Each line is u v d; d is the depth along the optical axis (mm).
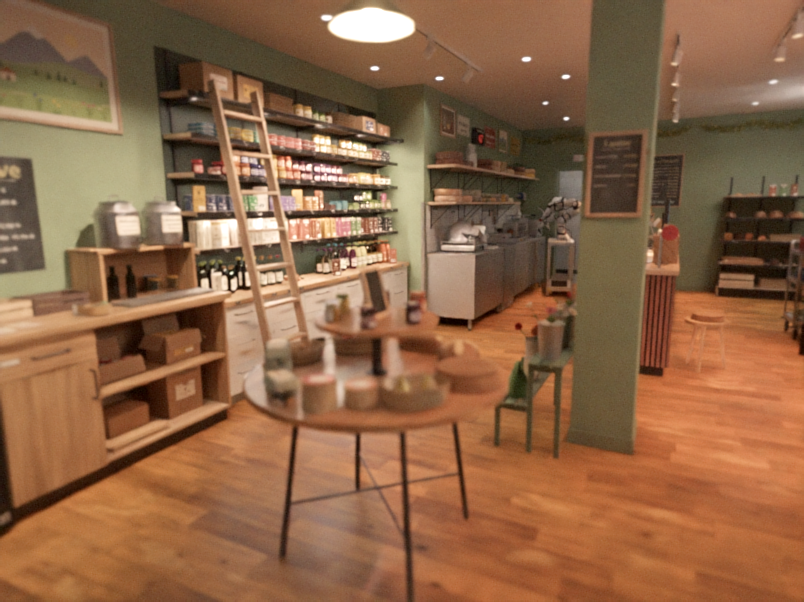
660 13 2760
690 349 4864
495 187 8565
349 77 5642
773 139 8171
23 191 2926
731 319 6775
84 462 2757
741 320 6715
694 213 8779
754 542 2347
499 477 2895
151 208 3338
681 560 2228
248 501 2682
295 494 2741
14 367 2431
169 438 3299
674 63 4523
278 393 1895
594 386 3195
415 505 2631
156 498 2722
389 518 2525
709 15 3924
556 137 9491
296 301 3920
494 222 8484
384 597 2022
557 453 3099
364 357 2495
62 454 2653
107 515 2581
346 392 1868
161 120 3654
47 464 2593
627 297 3035
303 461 3092
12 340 2398
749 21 4075
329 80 5358
